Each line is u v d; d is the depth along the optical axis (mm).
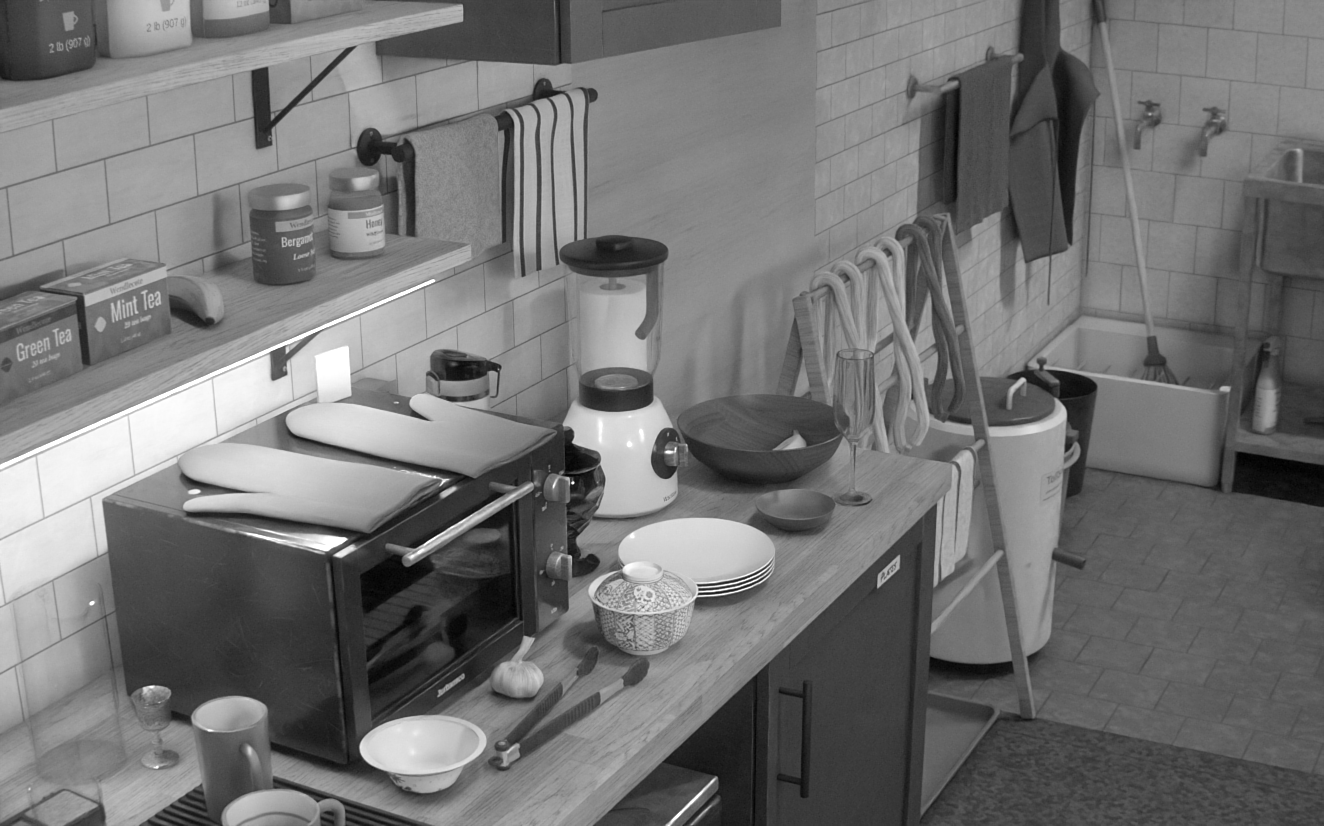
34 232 1975
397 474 2034
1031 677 4127
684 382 3435
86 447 2099
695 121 3319
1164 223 5619
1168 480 5242
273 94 2298
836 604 2522
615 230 3123
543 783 1942
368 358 2565
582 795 1918
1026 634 4118
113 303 1906
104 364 1894
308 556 1876
